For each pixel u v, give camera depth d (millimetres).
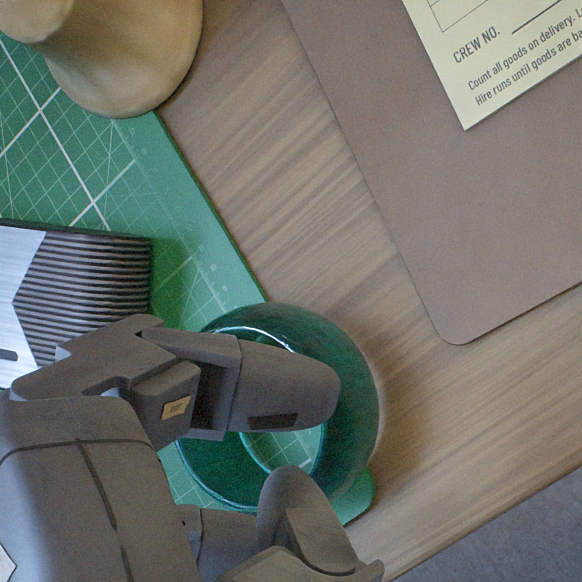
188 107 401
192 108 401
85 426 202
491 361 360
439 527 378
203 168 402
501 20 335
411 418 377
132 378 230
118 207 420
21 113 436
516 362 355
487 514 369
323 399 273
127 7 372
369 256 375
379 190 366
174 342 253
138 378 232
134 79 392
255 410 264
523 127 339
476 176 349
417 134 356
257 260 397
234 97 391
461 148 350
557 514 1301
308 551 238
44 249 392
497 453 364
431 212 358
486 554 1354
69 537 178
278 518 254
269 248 394
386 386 380
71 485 186
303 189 384
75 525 180
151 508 191
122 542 182
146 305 410
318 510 255
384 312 376
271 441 402
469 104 344
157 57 388
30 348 403
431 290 362
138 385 232
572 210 336
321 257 384
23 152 438
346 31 363
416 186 359
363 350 382
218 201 401
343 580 232
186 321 412
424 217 360
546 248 341
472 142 348
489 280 352
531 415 356
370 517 391
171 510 195
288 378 265
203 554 282
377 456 386
